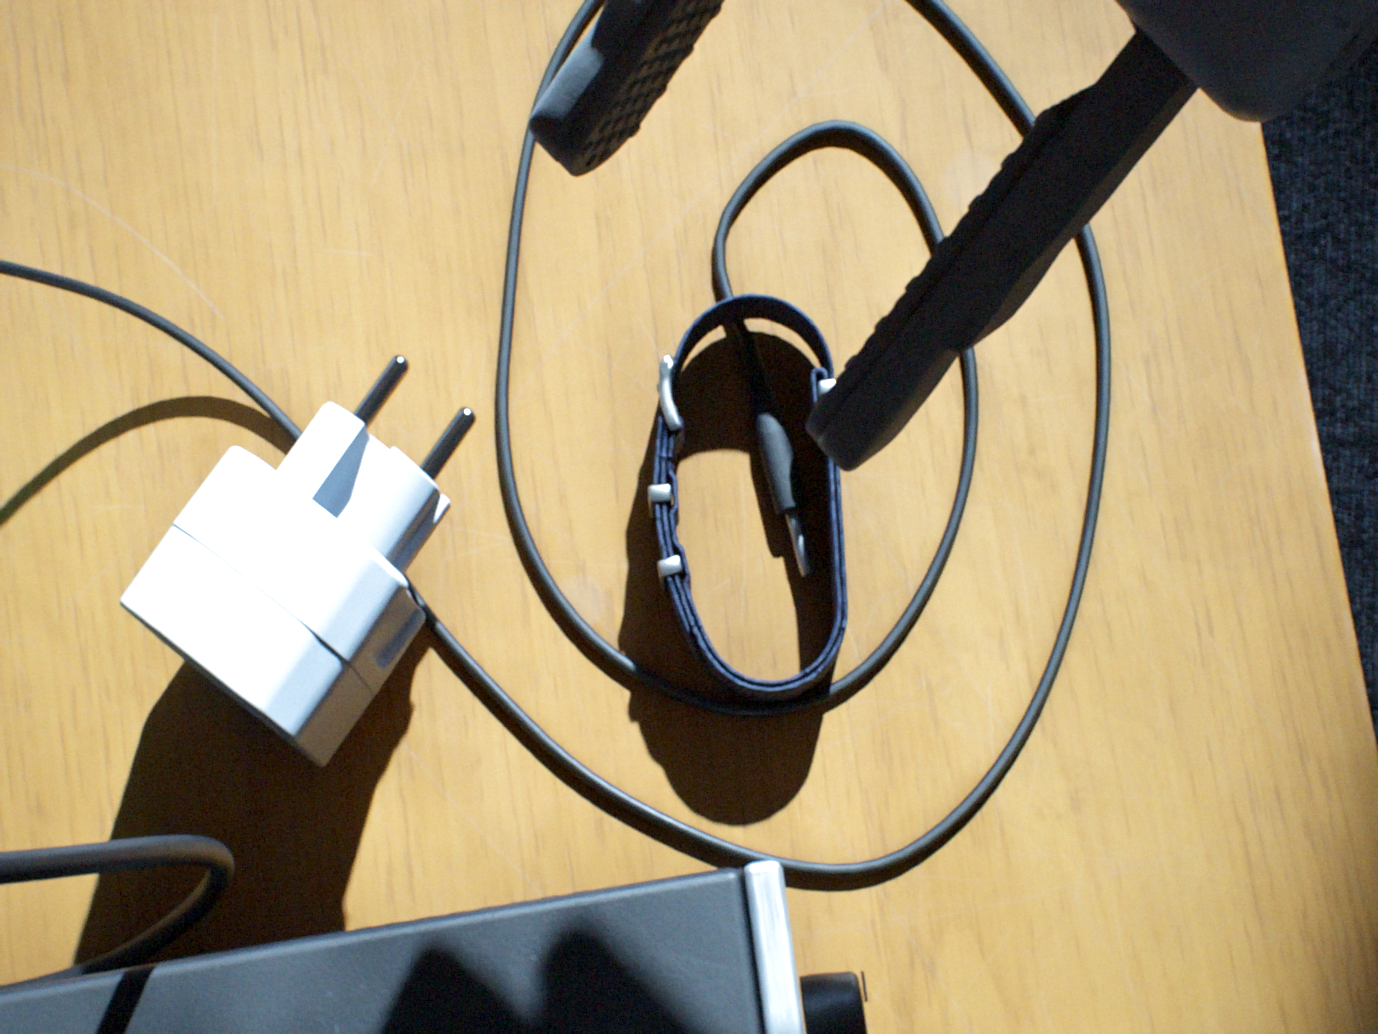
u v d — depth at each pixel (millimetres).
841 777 641
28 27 675
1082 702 643
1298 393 655
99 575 651
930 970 633
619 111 460
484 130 669
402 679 646
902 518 651
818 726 643
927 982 632
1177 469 652
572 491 653
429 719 644
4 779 643
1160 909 634
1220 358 656
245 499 589
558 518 652
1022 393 656
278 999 550
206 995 550
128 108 671
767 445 647
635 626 647
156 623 584
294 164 668
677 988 549
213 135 669
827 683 644
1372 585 1455
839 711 643
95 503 654
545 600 649
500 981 550
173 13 675
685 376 658
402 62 672
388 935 552
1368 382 1474
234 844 640
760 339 659
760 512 652
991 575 648
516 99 670
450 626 648
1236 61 392
